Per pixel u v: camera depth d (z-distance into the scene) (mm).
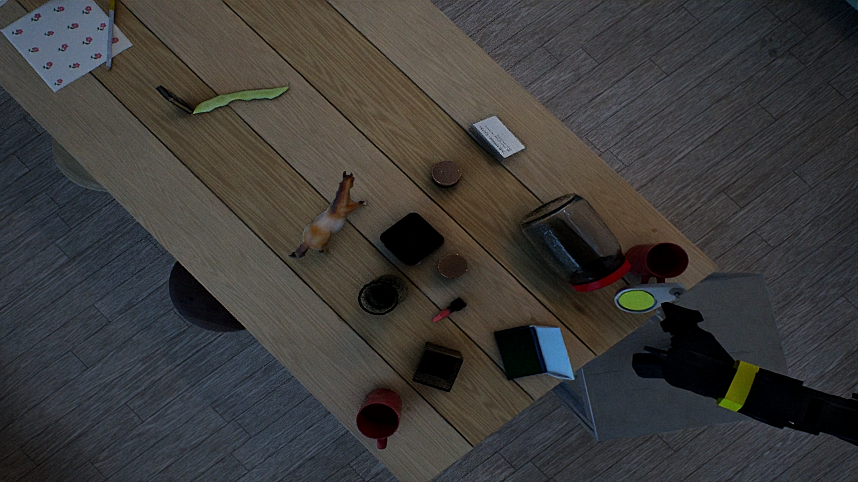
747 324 1018
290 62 981
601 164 961
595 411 1011
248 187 967
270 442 1664
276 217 963
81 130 978
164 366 1683
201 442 1667
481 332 945
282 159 970
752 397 569
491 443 1655
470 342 944
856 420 561
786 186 1694
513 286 949
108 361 1687
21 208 1722
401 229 905
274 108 976
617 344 1018
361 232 960
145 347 1688
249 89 979
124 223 1714
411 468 931
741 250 1683
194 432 1669
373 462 1656
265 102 977
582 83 1724
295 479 1656
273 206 965
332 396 941
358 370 943
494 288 949
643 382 1013
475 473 1650
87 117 979
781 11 1730
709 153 1704
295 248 959
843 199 1689
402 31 982
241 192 967
